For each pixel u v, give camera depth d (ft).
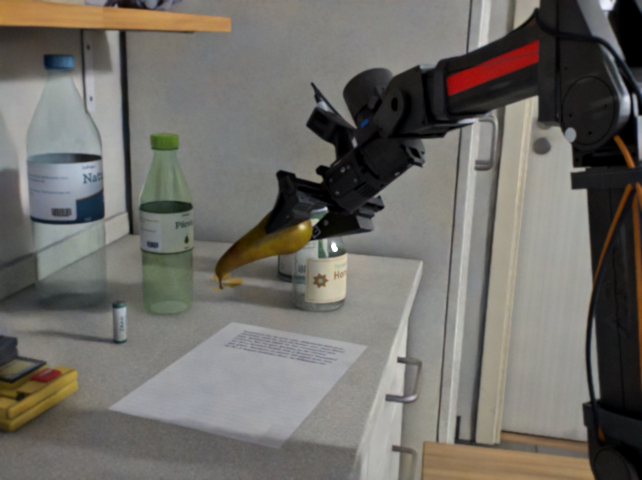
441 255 4.152
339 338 3.017
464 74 2.276
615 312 1.874
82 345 2.881
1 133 3.301
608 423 1.885
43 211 3.112
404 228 4.159
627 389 1.867
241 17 4.065
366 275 3.819
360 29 3.949
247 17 4.058
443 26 3.859
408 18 3.885
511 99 2.235
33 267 3.526
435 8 3.846
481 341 7.858
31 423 2.311
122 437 2.245
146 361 2.758
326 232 3.126
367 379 2.666
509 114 7.208
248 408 2.434
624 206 1.753
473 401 8.039
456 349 4.452
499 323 7.730
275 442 2.238
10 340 2.679
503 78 2.130
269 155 4.220
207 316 3.207
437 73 2.367
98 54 4.047
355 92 2.796
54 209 3.101
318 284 3.252
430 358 4.313
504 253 7.543
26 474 2.051
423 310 4.252
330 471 2.101
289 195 2.780
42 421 2.324
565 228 7.655
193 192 4.371
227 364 2.750
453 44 3.870
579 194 7.546
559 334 7.934
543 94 1.933
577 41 1.826
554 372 8.046
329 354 2.861
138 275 3.712
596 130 1.802
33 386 2.372
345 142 2.939
